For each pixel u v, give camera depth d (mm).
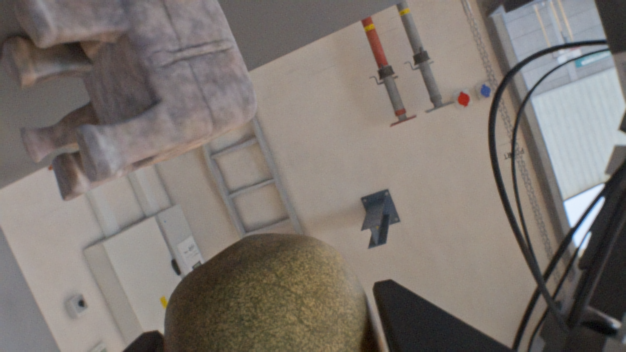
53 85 189
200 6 133
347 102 2607
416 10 2423
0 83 160
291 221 2753
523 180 2464
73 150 395
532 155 2424
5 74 153
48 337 1766
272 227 2811
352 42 2535
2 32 122
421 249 2675
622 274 281
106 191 2479
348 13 289
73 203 2225
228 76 135
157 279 2415
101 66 138
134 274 2265
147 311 2258
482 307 2656
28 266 1862
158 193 2920
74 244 2142
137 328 2189
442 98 2480
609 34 298
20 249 1854
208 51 132
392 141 2590
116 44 126
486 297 2639
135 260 2307
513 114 2410
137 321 2181
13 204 1895
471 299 2663
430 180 2583
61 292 1973
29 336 1693
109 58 132
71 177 130
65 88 201
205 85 129
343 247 2788
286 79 2665
